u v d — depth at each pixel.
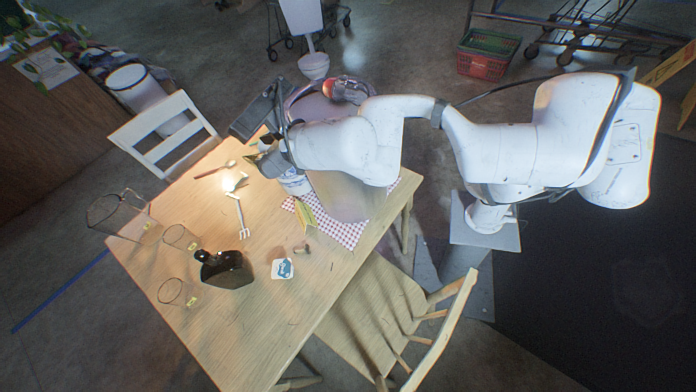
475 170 0.358
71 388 1.469
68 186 2.383
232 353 0.747
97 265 1.882
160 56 3.518
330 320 1.040
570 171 0.321
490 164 0.347
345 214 0.859
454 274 1.259
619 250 1.439
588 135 0.308
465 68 2.362
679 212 1.500
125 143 1.187
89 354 1.555
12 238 2.141
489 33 2.277
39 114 2.111
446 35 2.806
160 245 0.979
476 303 1.391
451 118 0.360
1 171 2.086
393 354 0.890
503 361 1.257
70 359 1.556
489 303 1.382
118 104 2.471
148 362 1.484
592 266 1.416
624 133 0.358
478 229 0.889
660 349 1.195
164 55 3.517
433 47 2.723
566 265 1.437
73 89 2.198
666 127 1.815
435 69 2.523
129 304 1.688
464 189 1.783
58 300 1.777
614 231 1.496
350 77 0.696
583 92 0.307
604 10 2.639
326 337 1.009
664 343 1.204
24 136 2.100
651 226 1.482
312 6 2.227
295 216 0.962
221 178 1.117
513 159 0.336
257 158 0.461
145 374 1.453
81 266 1.897
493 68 2.200
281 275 0.795
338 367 1.340
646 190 0.371
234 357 0.741
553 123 0.327
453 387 1.232
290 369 1.366
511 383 1.210
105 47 3.346
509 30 2.690
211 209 1.035
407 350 1.337
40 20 1.885
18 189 2.203
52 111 2.159
